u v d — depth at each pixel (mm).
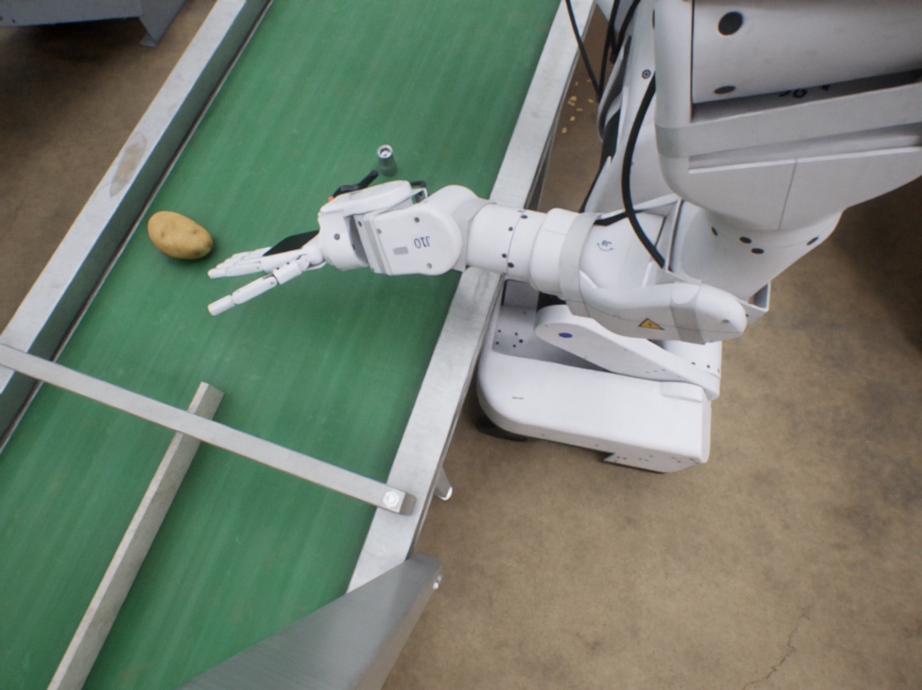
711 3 233
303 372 787
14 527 738
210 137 957
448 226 549
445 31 1006
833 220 339
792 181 289
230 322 825
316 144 934
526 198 807
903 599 1339
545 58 900
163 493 704
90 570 711
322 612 251
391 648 277
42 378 622
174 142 936
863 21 219
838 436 1486
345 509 714
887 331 1579
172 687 655
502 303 1468
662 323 481
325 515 713
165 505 717
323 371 785
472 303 752
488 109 933
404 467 679
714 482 1468
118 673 665
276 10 1059
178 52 2202
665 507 1454
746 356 1584
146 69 2181
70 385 617
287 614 675
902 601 1337
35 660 677
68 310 826
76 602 698
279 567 695
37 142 2086
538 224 542
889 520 1403
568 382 1210
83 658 644
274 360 797
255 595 685
